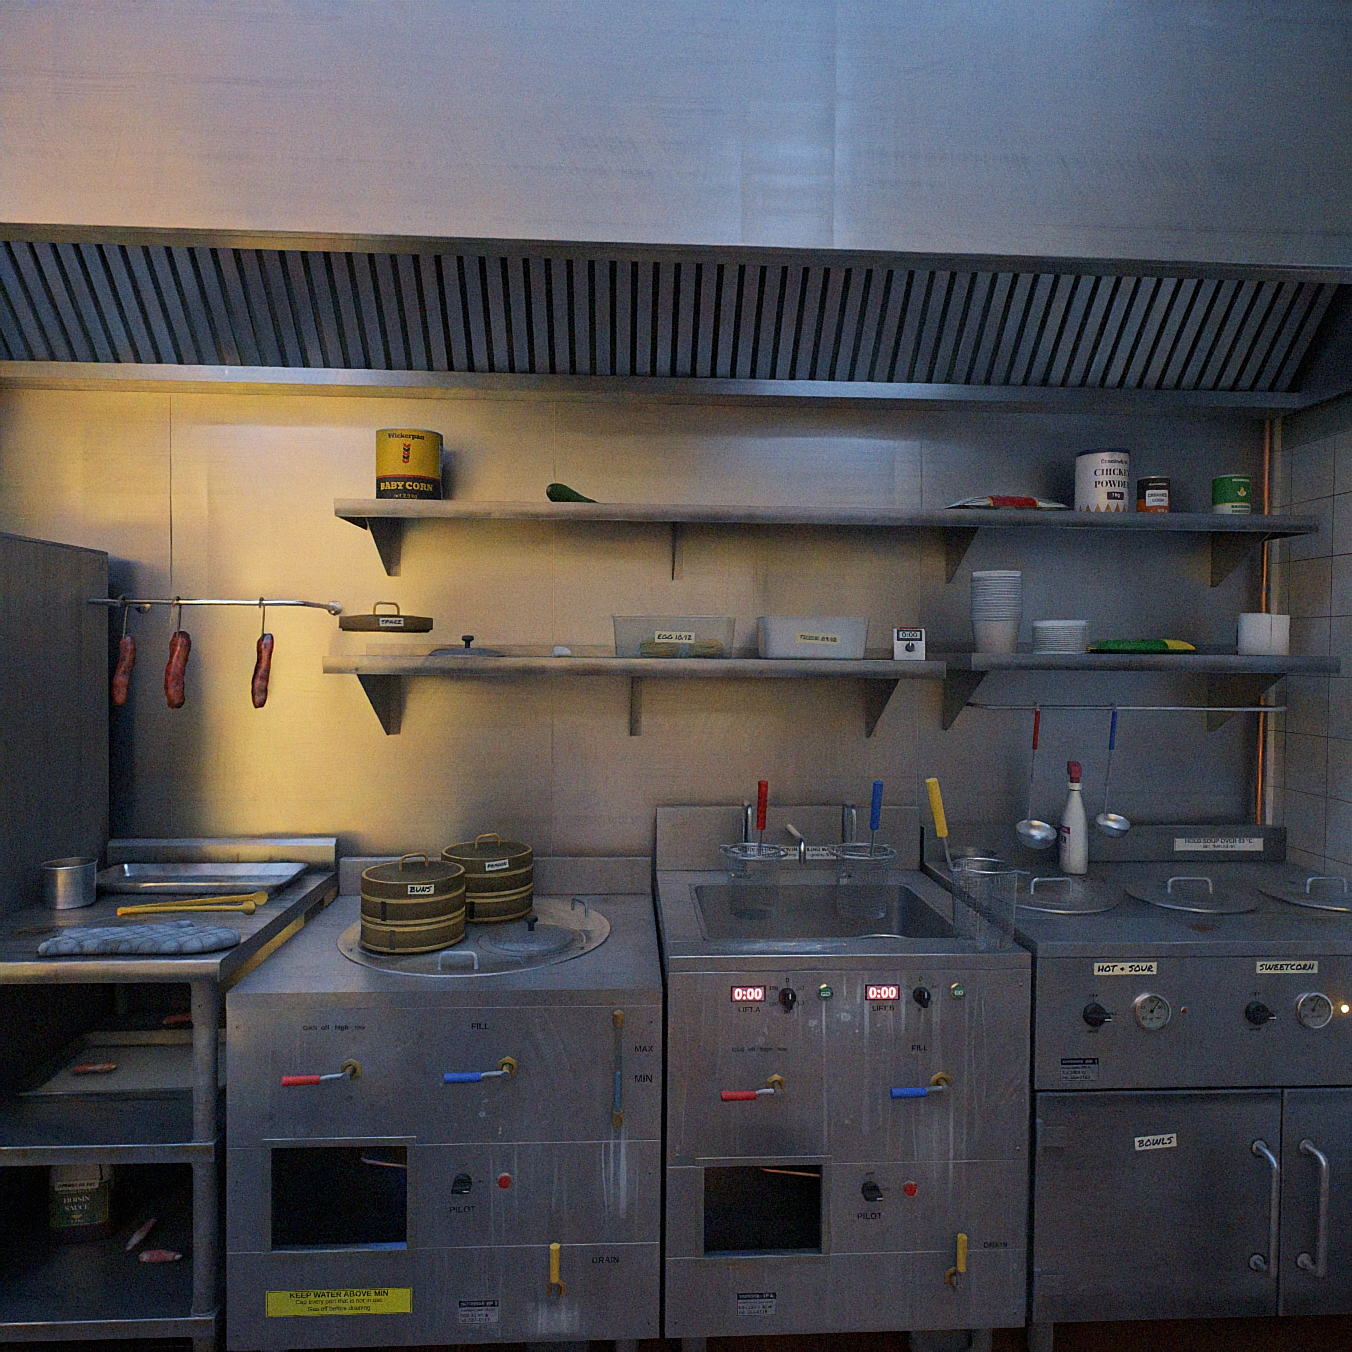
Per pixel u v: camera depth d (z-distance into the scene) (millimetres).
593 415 2459
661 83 1486
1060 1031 1772
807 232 1504
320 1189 2167
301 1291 1706
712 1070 1738
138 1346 1915
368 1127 1706
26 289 2380
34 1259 1875
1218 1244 1798
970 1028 1762
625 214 1487
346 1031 1700
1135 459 2540
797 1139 1749
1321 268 1561
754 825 2409
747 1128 1744
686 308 2256
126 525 2402
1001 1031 1766
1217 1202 1798
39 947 1688
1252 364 2401
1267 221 1544
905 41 1505
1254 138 1539
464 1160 1717
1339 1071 1803
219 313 2226
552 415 2453
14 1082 1940
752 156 1496
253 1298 1702
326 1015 1698
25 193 1438
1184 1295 1797
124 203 1446
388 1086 1706
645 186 1488
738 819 2406
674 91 1487
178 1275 1831
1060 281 2245
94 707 2281
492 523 2451
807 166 1501
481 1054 1714
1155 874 2323
